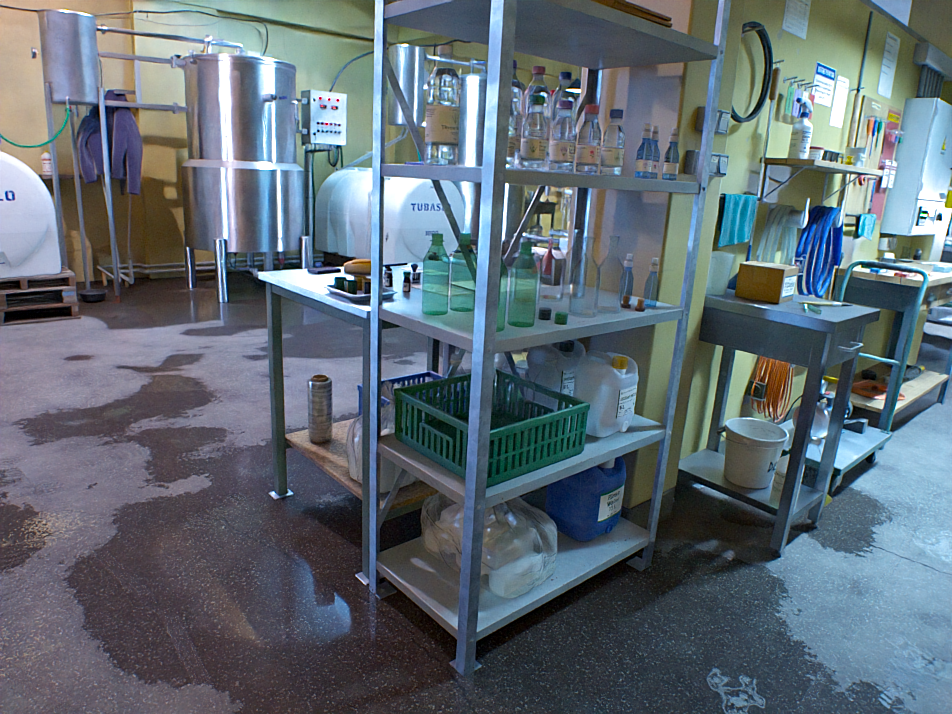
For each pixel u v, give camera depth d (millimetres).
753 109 2322
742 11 1946
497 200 1293
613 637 1781
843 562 2192
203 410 3244
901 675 1665
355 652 1673
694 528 2378
